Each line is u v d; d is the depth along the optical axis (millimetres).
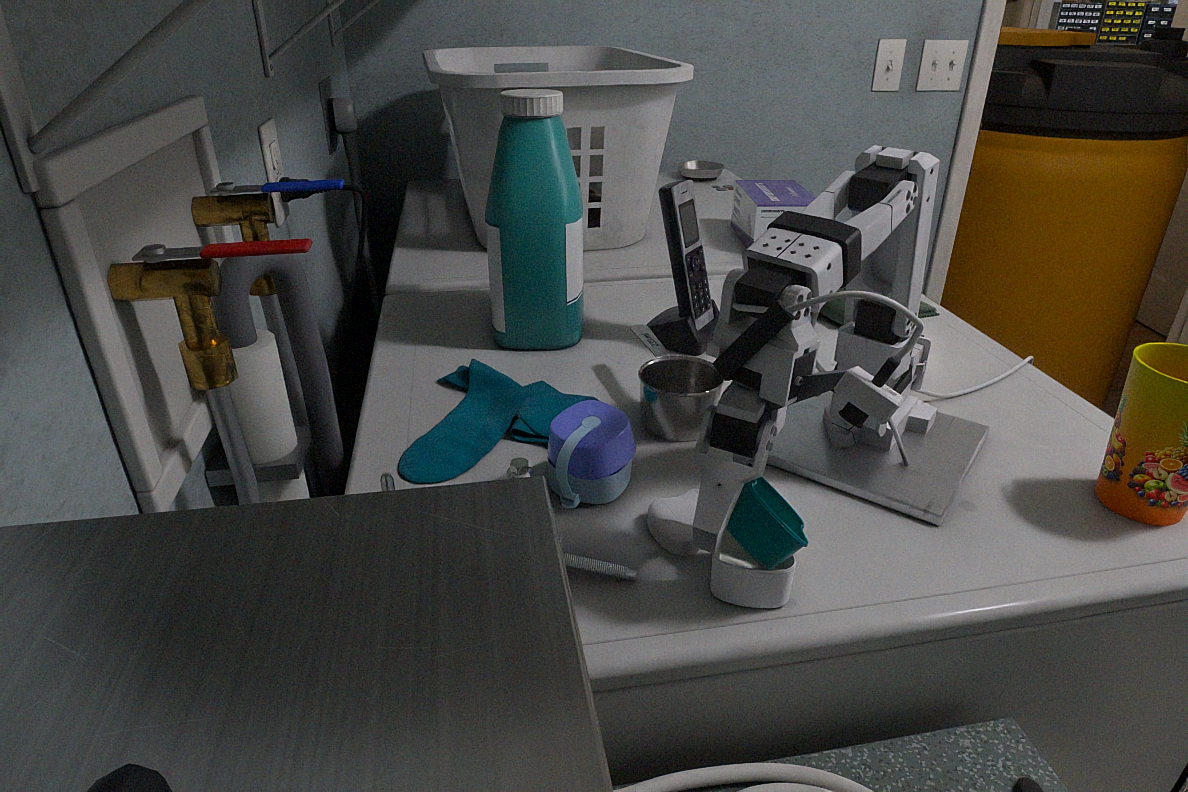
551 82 1005
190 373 473
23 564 219
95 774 159
